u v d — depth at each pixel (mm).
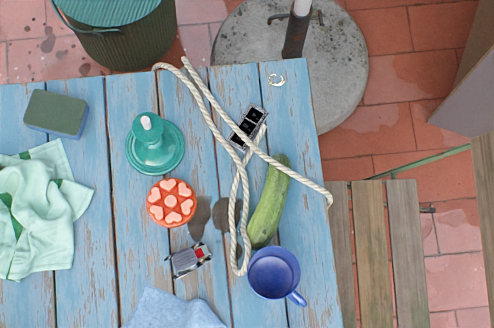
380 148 1996
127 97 1249
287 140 1236
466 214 1956
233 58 1977
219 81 1259
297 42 1828
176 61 2045
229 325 1160
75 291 1168
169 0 1804
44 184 1178
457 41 2077
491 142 1266
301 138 1238
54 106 1209
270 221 1156
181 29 2069
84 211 1199
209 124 1231
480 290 1907
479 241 1938
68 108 1208
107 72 2033
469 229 1946
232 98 1252
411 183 1489
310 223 1203
